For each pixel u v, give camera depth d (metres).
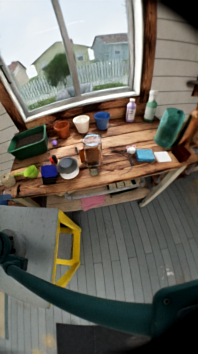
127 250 0.836
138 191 0.923
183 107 0.582
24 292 0.255
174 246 0.678
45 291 0.099
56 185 0.521
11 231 0.366
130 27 0.303
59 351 0.354
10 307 0.702
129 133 0.588
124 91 0.629
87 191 1.094
